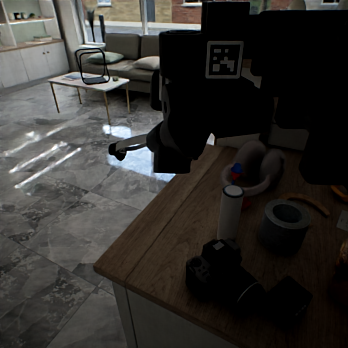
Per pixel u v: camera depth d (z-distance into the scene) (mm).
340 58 81
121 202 1924
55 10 4563
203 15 220
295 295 486
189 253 631
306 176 103
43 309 1271
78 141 2739
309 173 102
